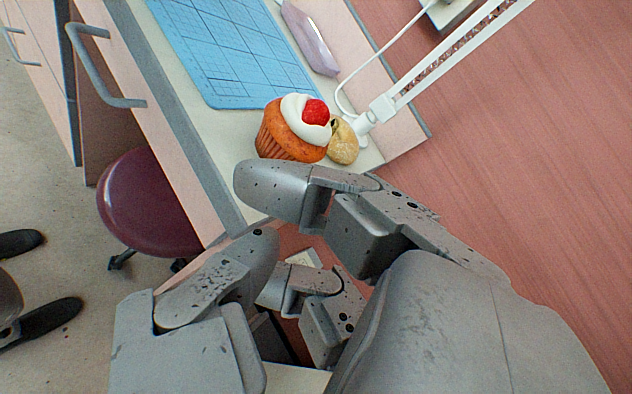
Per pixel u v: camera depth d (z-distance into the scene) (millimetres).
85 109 520
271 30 351
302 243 701
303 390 554
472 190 393
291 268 112
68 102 497
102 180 502
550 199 338
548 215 344
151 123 261
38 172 711
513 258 386
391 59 410
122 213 493
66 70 439
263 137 205
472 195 396
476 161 378
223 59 243
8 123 712
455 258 51
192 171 235
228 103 219
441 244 55
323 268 677
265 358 826
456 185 406
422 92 396
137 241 495
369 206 68
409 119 404
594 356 360
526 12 299
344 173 87
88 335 639
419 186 444
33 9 435
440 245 55
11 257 605
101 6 251
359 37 415
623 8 256
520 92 324
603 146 293
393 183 474
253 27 316
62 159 763
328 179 77
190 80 204
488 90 344
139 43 196
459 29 274
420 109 405
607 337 344
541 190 341
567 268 349
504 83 331
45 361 574
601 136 292
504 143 350
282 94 293
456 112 375
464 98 364
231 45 263
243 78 252
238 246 80
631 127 276
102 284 701
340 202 73
